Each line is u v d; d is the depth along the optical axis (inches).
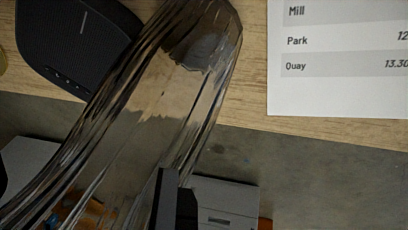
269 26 8.23
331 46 8.23
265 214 91.95
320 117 10.34
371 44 7.90
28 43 9.47
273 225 96.42
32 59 10.00
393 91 8.81
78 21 8.35
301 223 90.75
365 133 10.39
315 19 7.77
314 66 8.83
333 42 8.12
